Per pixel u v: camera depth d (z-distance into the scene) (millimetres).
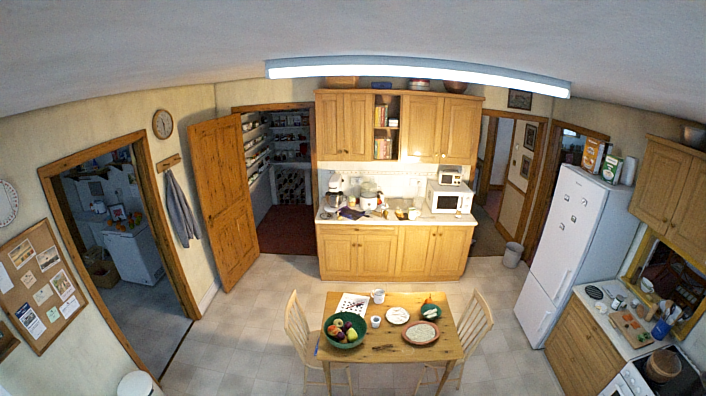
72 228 3118
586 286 1766
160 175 2136
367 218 2975
